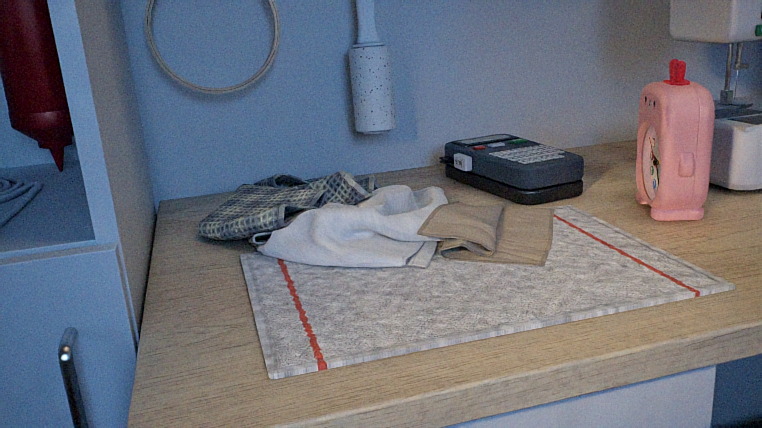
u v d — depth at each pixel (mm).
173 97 862
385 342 472
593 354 448
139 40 833
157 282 615
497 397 430
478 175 841
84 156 502
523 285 550
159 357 480
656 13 1019
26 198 634
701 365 472
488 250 622
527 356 450
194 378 450
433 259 617
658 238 644
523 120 1007
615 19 1003
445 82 957
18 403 520
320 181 785
